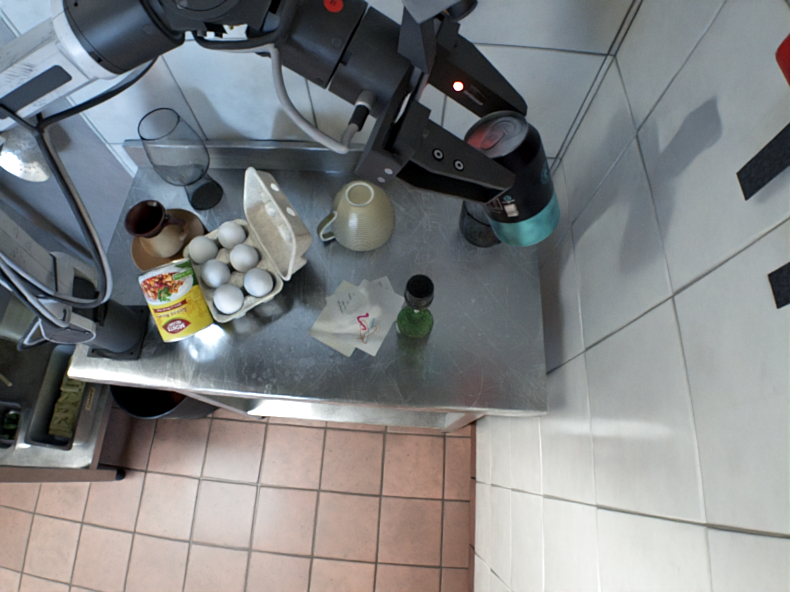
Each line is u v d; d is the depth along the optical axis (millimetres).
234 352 618
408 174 259
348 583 1234
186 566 1251
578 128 617
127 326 590
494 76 288
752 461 264
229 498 1329
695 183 346
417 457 1376
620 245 480
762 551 243
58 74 230
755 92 273
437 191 266
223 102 620
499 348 617
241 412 1222
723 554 277
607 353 497
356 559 1262
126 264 675
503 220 319
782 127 250
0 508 1300
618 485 444
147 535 1284
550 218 322
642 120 435
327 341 622
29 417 1172
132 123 665
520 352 614
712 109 322
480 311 638
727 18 297
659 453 375
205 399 977
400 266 668
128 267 673
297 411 1239
